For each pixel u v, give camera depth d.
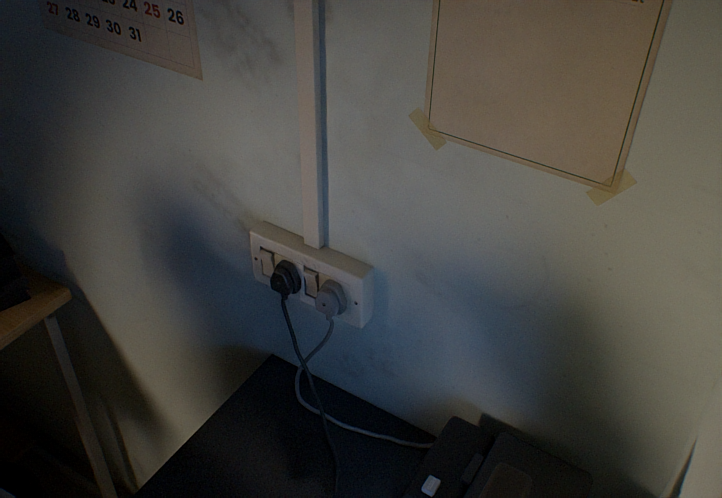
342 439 1.041
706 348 0.729
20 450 1.926
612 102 0.645
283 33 0.807
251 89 0.880
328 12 0.759
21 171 1.304
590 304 0.778
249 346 1.202
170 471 0.996
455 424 0.932
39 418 2.004
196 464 1.005
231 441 1.036
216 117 0.942
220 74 0.896
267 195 0.970
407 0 0.702
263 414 1.074
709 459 0.531
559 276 0.780
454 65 0.711
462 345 0.921
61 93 1.104
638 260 0.717
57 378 1.763
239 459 1.013
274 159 0.925
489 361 0.910
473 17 0.673
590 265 0.751
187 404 1.448
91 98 1.069
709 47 0.579
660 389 0.788
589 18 0.616
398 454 1.023
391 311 0.960
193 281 1.188
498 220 0.784
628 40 0.609
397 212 0.859
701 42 0.580
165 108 0.989
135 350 1.444
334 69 0.795
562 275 0.777
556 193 0.727
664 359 0.764
